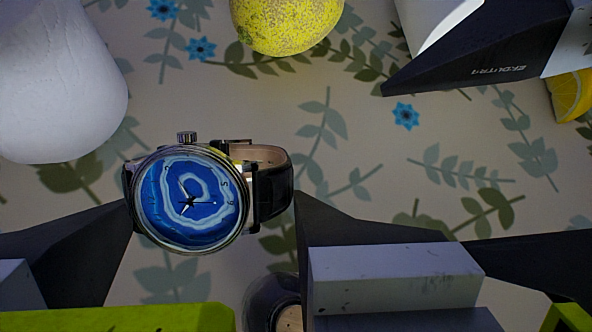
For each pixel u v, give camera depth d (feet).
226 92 0.814
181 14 0.867
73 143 0.651
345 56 0.912
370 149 0.829
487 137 0.903
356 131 0.839
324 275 0.223
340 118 0.844
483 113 0.928
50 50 0.488
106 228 0.349
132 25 0.831
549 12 0.327
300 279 0.345
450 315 0.232
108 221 0.354
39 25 0.454
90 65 0.579
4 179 0.665
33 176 0.676
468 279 0.226
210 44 0.851
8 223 0.640
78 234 0.300
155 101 0.774
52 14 0.469
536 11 0.332
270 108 0.820
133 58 0.801
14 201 0.655
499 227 0.818
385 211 0.781
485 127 0.913
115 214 0.369
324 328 0.222
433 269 0.228
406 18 0.780
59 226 0.311
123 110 0.738
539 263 0.286
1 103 0.483
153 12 0.854
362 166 0.810
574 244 0.274
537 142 0.926
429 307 0.236
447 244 0.254
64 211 0.664
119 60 0.793
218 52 0.848
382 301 0.230
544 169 0.900
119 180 0.702
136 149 0.730
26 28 0.440
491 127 0.916
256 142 0.783
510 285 0.772
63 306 0.277
